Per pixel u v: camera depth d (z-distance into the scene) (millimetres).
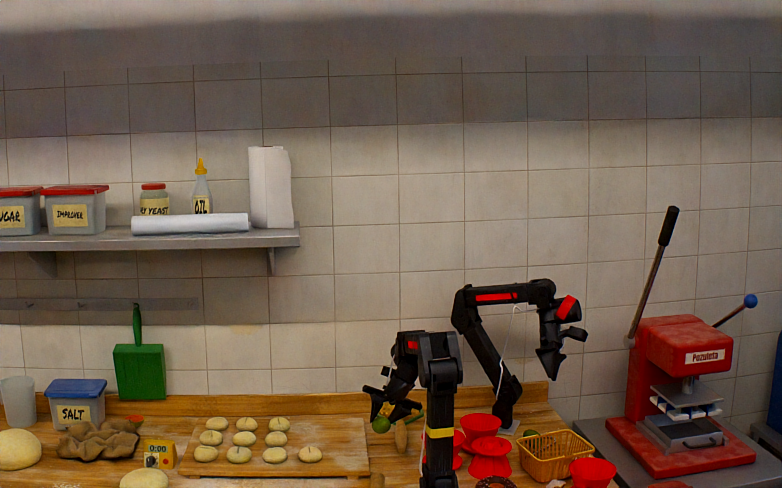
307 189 2161
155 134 2163
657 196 2127
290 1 2120
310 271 2180
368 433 2040
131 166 2173
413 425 2076
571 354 2174
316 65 2132
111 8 2138
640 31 2090
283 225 2023
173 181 2172
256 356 2206
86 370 2228
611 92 2108
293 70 2136
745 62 2083
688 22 2082
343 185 2157
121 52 2148
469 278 2166
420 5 2108
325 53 2129
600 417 2188
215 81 2145
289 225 2014
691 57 2090
